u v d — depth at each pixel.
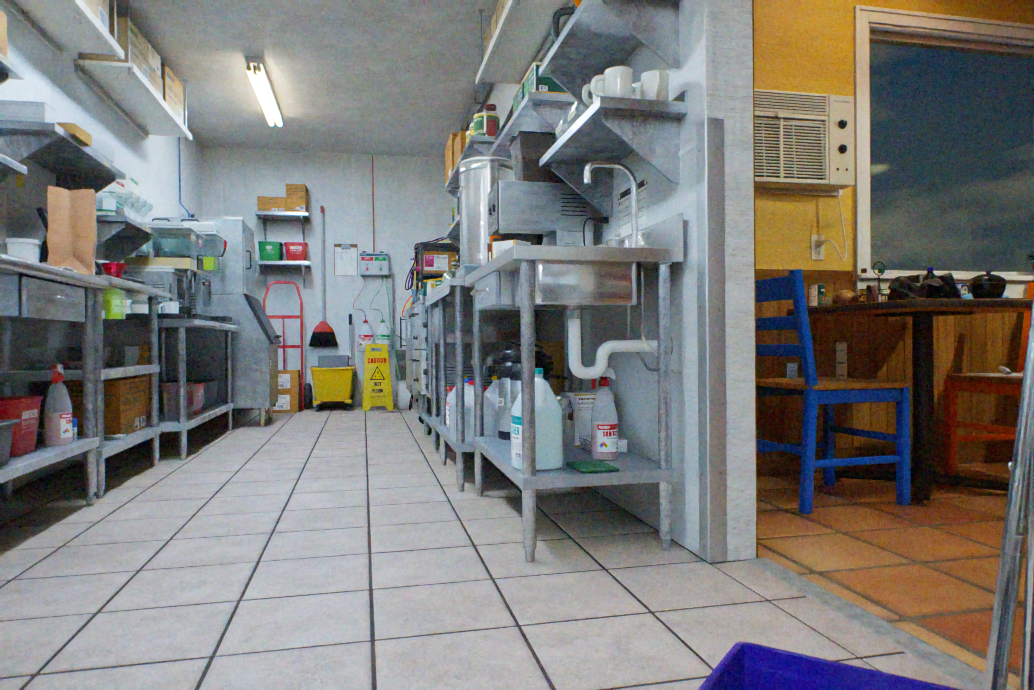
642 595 1.689
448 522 2.398
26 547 2.149
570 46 2.364
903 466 2.574
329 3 3.871
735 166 1.936
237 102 5.429
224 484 3.105
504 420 2.684
